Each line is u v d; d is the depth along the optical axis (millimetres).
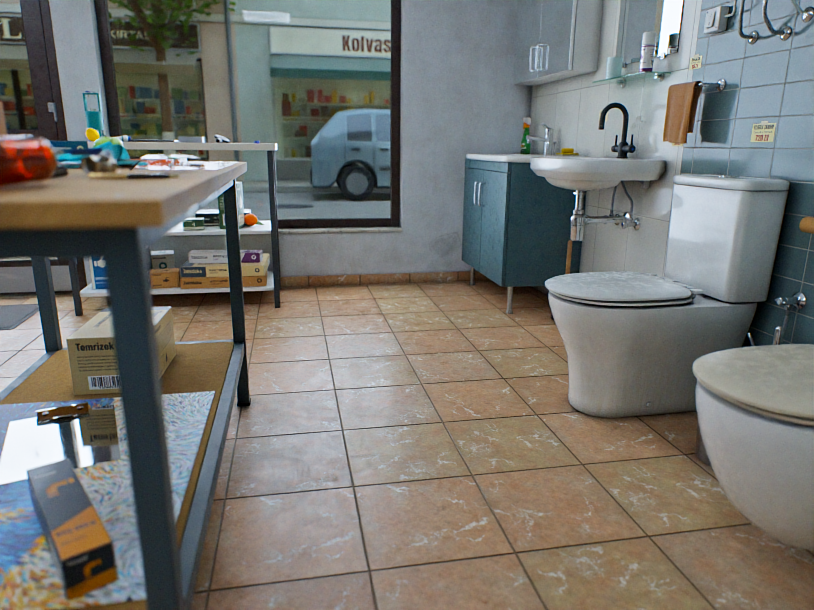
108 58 3409
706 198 1985
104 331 1612
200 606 1190
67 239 665
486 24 3669
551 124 3548
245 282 3329
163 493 759
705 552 1364
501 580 1270
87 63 3318
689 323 1917
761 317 2009
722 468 1245
